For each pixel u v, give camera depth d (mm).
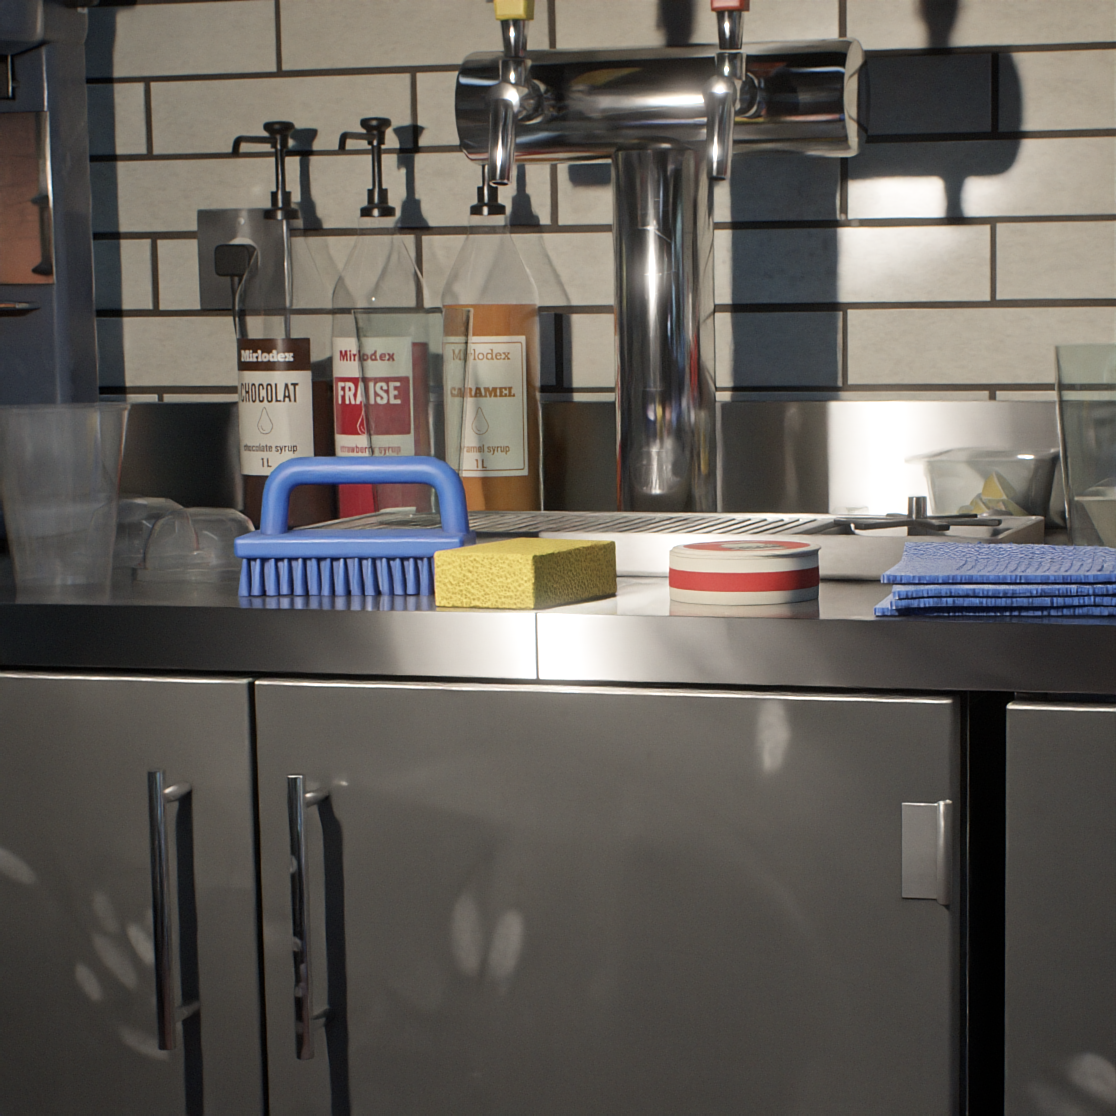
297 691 1886
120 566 2179
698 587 1869
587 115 2218
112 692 1924
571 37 2485
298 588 1951
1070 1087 1780
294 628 1880
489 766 1856
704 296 2242
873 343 2450
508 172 2145
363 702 1874
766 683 1797
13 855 1962
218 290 2596
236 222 2582
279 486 1963
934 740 1772
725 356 2488
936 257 2425
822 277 2454
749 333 2480
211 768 1911
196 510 2624
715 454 2276
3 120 2417
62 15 2405
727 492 2483
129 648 1915
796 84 2170
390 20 2528
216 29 2575
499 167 2142
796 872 1809
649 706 1820
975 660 1758
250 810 1909
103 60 2609
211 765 1911
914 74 2408
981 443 2415
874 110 2422
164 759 1920
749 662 1798
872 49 2415
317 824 1896
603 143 2229
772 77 2175
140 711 1920
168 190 2609
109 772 1933
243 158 2586
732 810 1815
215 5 2572
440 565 1868
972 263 2418
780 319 2471
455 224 2539
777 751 1801
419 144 2537
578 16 2480
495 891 1868
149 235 2625
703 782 1817
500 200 2524
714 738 1811
